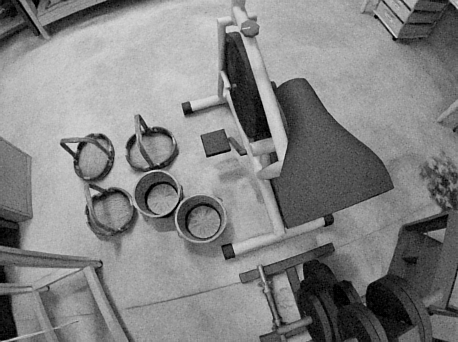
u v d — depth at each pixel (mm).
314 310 592
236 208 1163
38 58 1535
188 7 1653
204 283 1048
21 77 1478
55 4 1417
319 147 442
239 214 1153
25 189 1131
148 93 1383
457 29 1283
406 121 1327
